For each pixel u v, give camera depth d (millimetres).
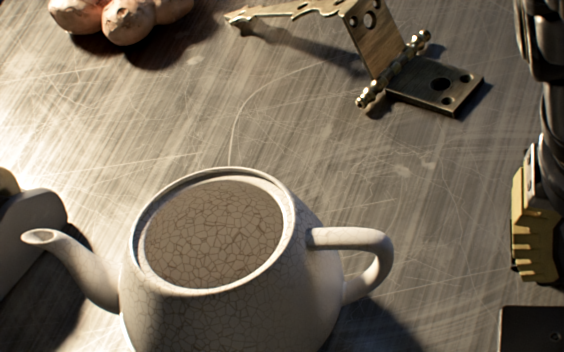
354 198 883
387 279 828
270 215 838
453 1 1017
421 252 839
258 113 961
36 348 836
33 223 877
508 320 748
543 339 735
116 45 1048
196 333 738
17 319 856
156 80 1008
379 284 769
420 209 866
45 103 1010
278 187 781
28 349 836
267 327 740
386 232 857
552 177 556
